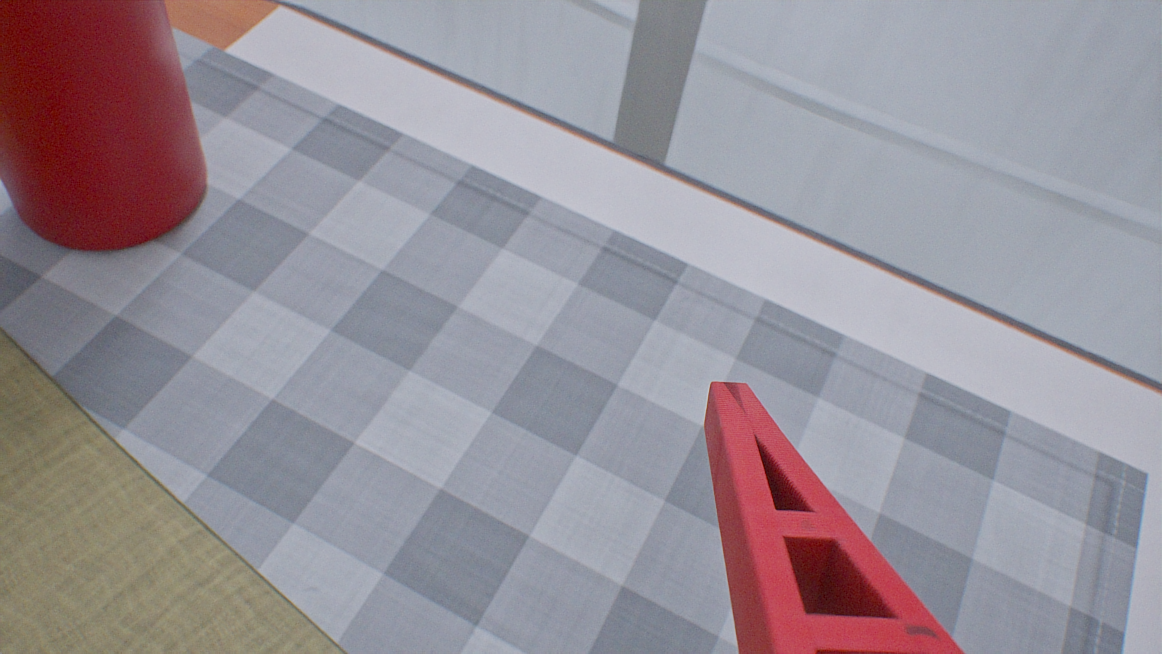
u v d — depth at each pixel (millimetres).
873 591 78
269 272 282
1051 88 396
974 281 484
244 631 219
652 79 485
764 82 457
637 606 236
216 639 218
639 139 517
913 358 292
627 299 292
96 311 267
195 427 250
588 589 237
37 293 269
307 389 261
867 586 79
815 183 486
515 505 248
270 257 285
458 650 225
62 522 229
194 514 235
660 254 304
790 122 467
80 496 233
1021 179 432
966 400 284
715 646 232
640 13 460
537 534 244
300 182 304
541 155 325
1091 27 372
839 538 83
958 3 389
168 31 253
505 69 529
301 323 273
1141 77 376
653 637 232
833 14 416
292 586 229
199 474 243
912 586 247
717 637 233
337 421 256
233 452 247
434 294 284
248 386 259
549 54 507
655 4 452
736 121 481
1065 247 445
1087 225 432
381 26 550
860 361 288
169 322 268
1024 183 432
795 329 292
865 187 474
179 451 246
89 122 242
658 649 230
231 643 217
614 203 316
